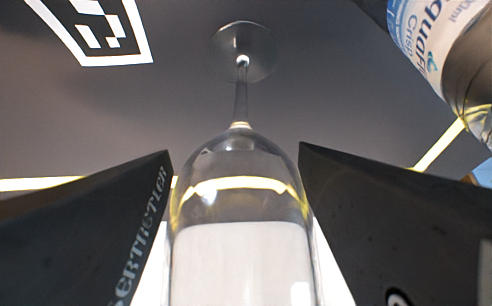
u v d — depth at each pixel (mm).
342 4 145
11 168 242
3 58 143
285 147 278
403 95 227
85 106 183
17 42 135
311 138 270
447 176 434
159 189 61
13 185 272
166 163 69
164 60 163
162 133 230
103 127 208
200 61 171
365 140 286
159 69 169
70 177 273
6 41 135
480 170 1228
